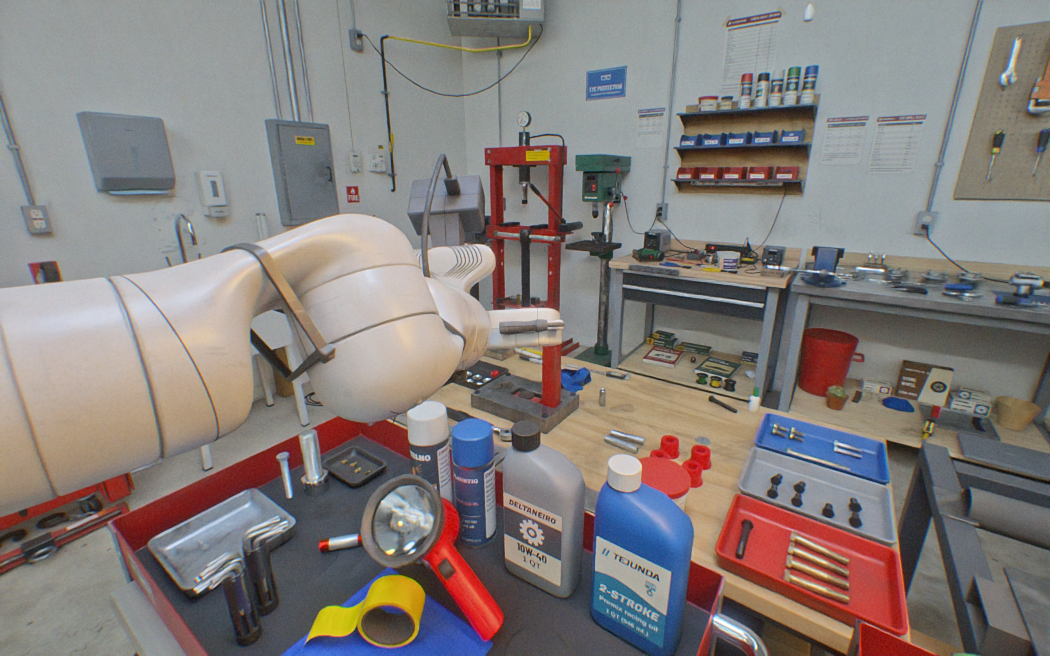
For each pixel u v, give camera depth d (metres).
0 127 1.863
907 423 2.264
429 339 0.212
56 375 0.127
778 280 2.259
